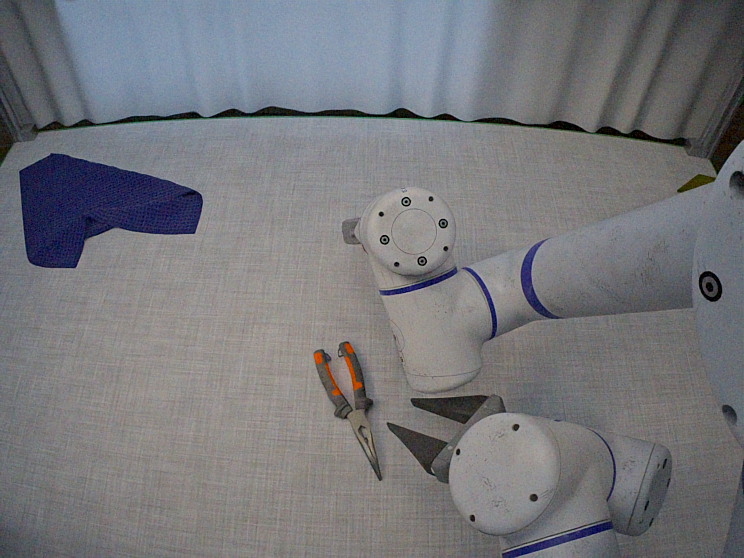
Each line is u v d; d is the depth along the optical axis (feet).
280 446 2.602
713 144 3.795
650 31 3.242
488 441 1.310
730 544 0.634
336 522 2.392
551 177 3.694
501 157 3.793
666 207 1.260
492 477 1.266
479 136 3.918
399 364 2.869
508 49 3.511
